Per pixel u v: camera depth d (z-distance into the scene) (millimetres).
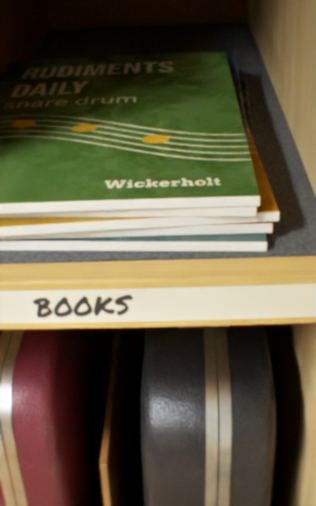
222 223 406
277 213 404
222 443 465
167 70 595
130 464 746
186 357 498
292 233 419
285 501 602
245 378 477
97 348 713
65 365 528
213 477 479
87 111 520
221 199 395
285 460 605
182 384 477
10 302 394
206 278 384
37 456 499
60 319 398
